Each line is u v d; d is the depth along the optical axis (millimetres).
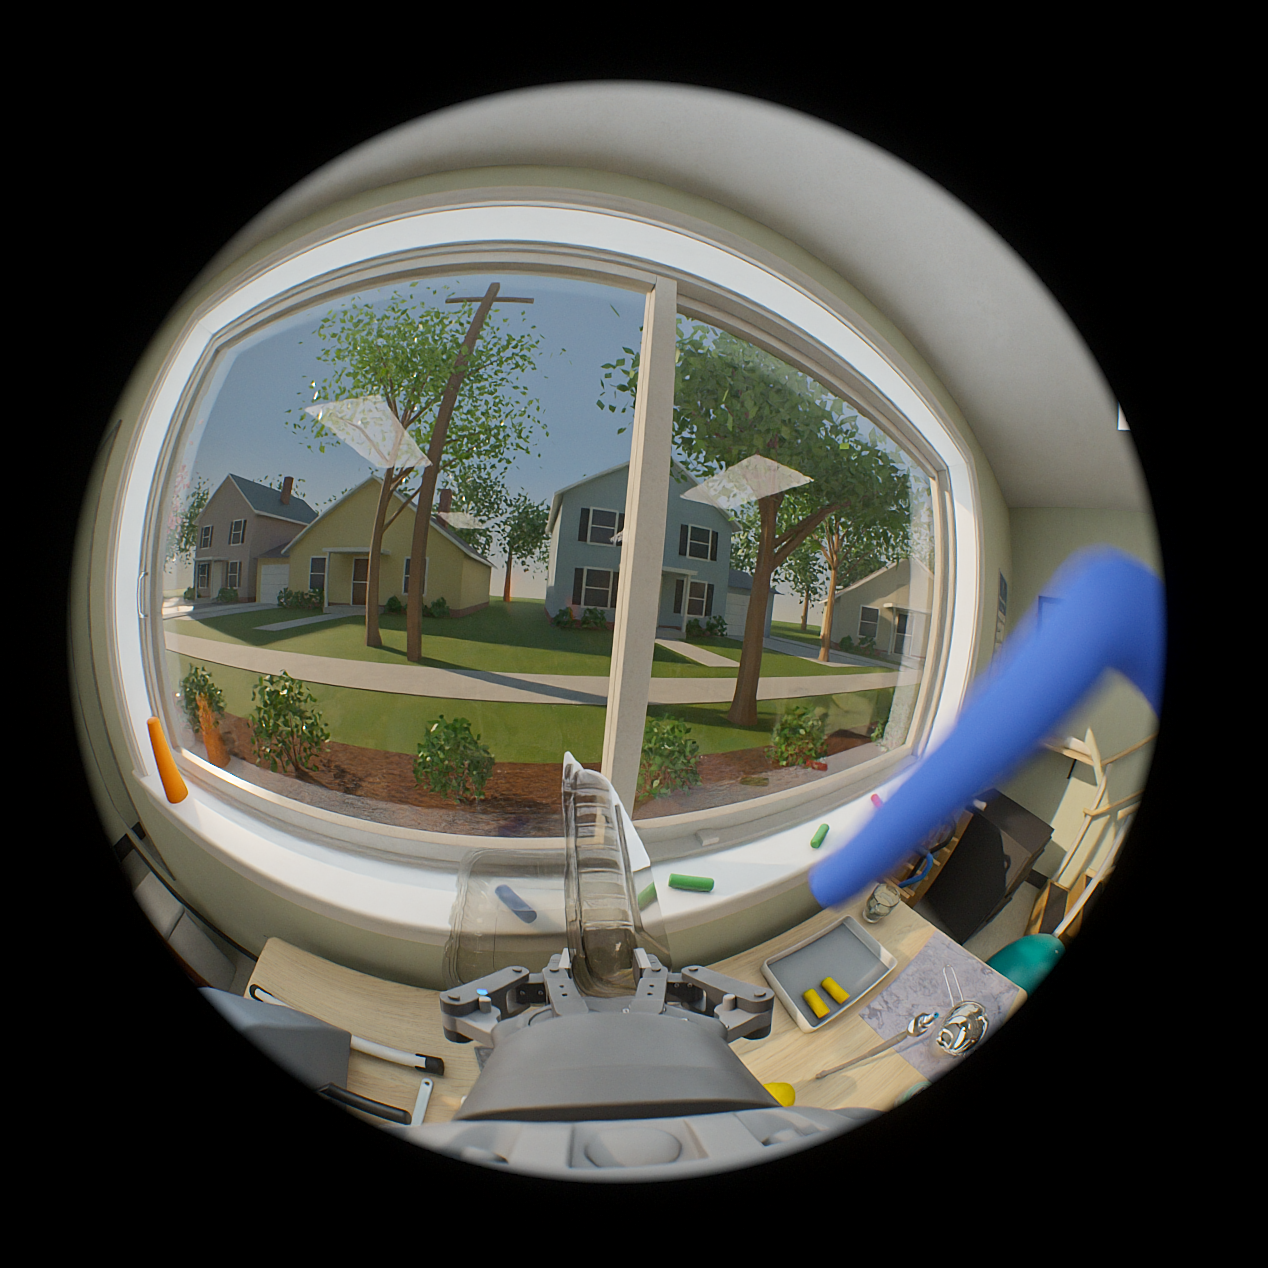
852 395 518
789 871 420
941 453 593
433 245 204
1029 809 534
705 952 453
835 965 295
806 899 522
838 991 217
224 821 190
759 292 342
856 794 632
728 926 446
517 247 258
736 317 417
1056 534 516
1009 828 435
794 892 490
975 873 491
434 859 382
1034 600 774
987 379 307
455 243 218
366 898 256
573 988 75
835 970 281
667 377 376
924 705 769
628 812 452
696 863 468
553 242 265
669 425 388
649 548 405
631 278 331
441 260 233
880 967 234
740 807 570
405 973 284
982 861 487
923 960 183
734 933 462
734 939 470
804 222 200
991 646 773
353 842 339
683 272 335
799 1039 148
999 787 856
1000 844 429
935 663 753
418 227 144
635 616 412
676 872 447
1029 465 459
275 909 194
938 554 713
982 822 602
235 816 222
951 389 494
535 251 274
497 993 68
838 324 346
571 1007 58
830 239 219
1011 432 413
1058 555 529
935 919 569
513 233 228
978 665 697
